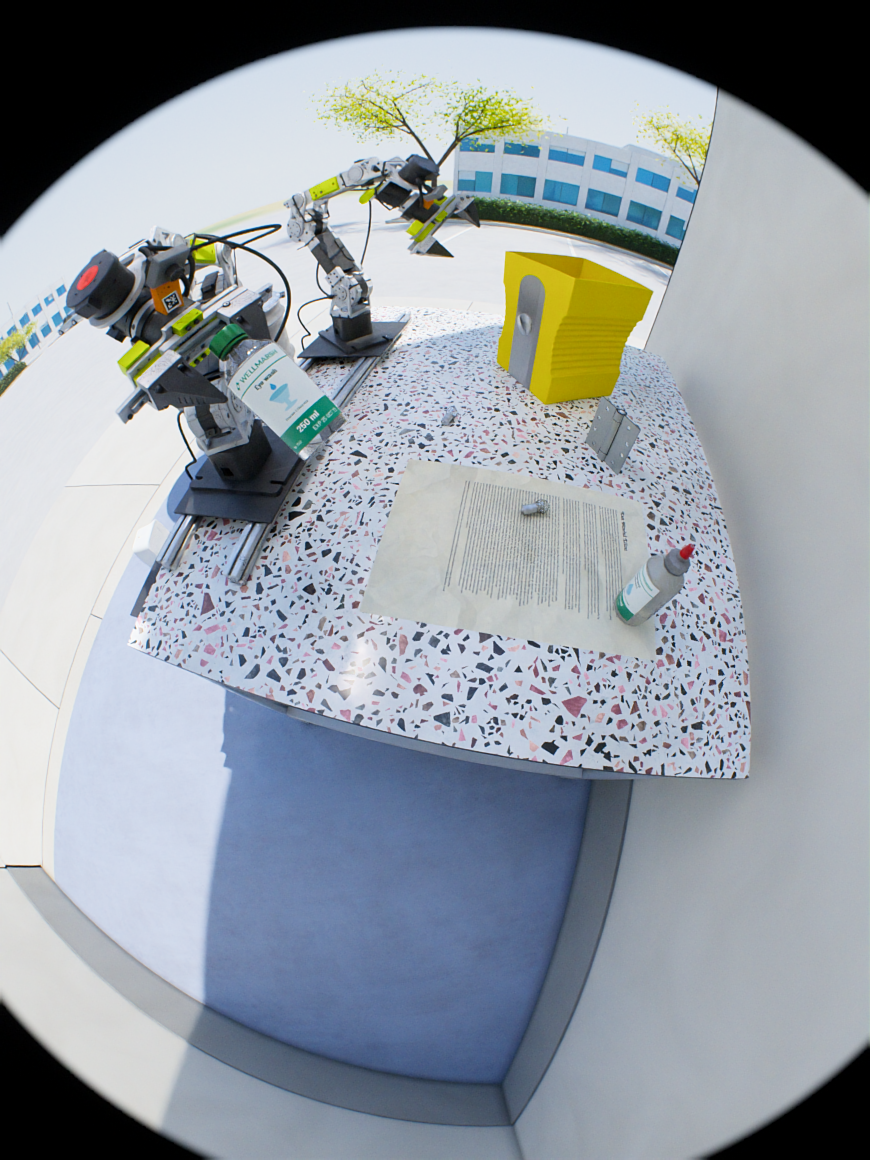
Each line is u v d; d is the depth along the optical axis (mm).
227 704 1242
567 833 1116
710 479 640
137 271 134
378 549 528
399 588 504
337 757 1197
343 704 440
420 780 1181
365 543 532
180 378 209
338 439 625
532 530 552
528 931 966
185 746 1160
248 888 969
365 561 520
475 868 1064
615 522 568
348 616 486
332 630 477
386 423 645
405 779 1180
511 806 1154
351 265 566
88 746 1090
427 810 1141
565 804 1158
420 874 1049
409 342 797
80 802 971
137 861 926
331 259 524
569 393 680
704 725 439
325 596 496
